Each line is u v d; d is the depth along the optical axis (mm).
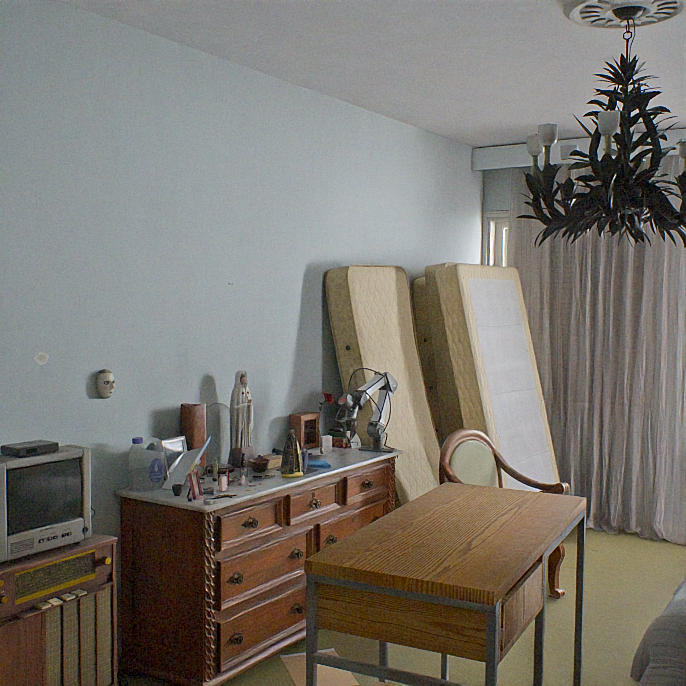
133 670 3706
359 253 5266
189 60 3972
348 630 2168
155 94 3804
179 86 3925
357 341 4839
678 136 5706
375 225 5409
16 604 2801
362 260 5298
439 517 2597
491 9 3415
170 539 3553
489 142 6346
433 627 2062
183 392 4031
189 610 3504
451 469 4618
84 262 3516
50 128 3350
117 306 3672
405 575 2056
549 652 3995
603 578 5058
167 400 3946
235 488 3739
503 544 2320
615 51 3980
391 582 2065
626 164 3293
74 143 3449
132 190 3715
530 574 2238
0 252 3190
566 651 4008
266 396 4557
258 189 4429
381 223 5469
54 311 3402
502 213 6652
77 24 3437
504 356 5598
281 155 4577
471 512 2661
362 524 4465
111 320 3648
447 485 3037
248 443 4239
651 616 4460
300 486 3992
